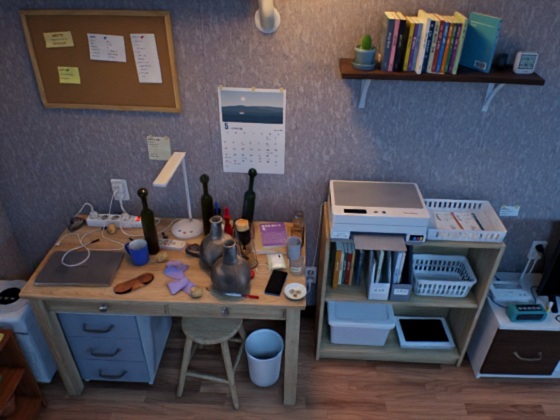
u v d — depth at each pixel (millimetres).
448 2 1760
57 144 2164
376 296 2252
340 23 1817
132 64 1928
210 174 2231
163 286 1942
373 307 2484
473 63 1802
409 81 1941
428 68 1744
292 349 2052
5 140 2160
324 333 2572
